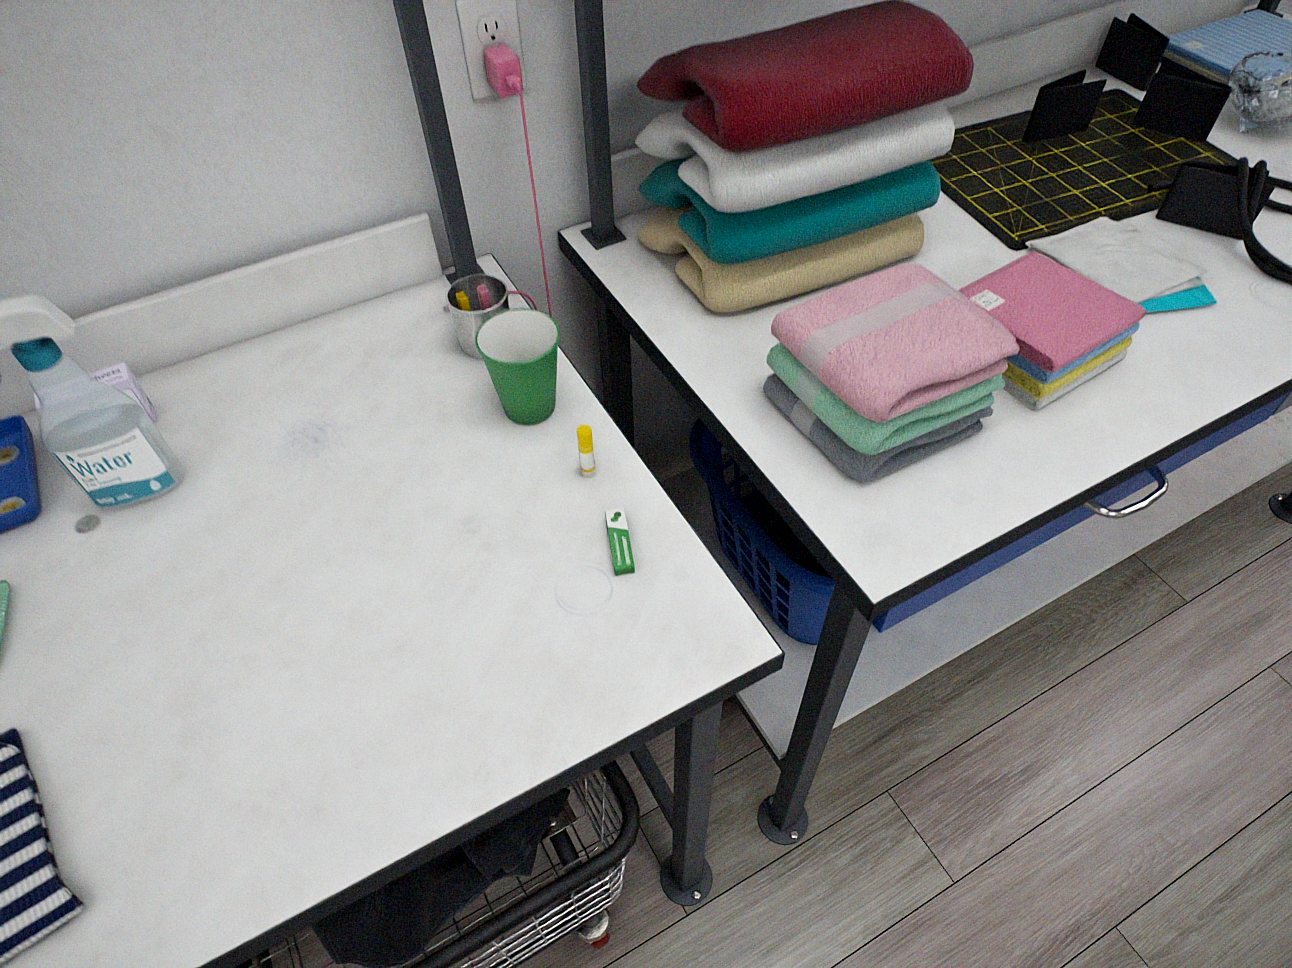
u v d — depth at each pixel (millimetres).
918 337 844
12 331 719
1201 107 1269
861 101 898
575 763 702
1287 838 1468
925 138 979
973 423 910
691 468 1708
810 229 997
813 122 889
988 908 1406
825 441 892
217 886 645
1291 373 980
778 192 935
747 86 865
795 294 1070
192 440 942
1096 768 1552
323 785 693
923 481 886
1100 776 1542
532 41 997
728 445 948
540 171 1121
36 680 758
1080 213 1185
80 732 726
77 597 813
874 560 824
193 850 662
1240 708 1621
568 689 743
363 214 1039
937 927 1389
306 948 1385
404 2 837
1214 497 1638
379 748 712
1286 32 1464
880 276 910
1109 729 1598
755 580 1452
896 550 831
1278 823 1485
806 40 927
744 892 1428
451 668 758
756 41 932
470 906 1421
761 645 768
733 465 1711
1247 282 1087
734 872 1448
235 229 975
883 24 947
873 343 836
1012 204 1202
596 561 829
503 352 935
